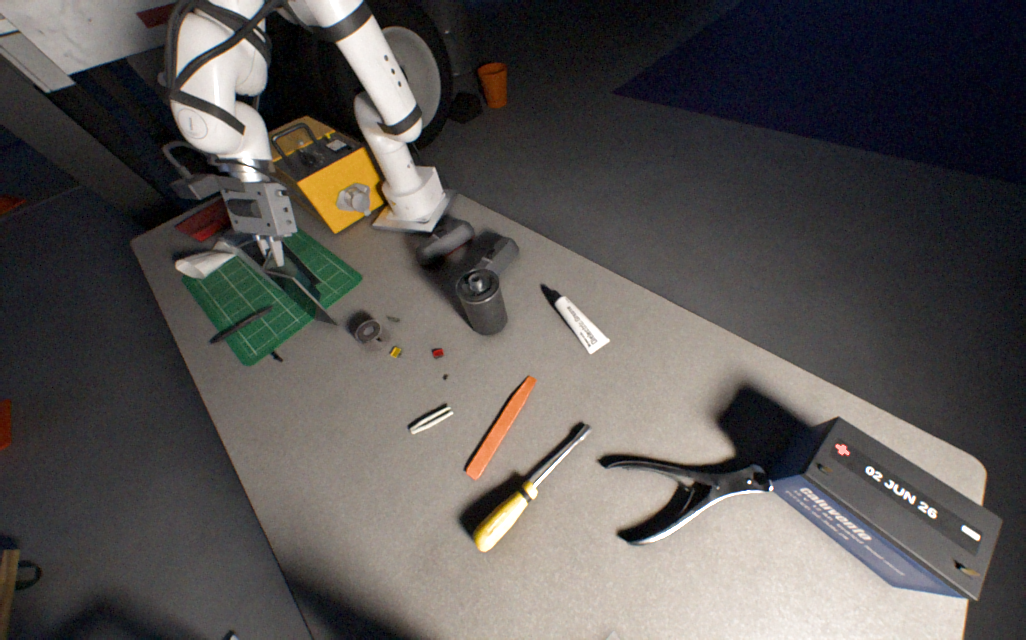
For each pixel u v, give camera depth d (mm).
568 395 551
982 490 419
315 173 760
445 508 472
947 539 326
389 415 564
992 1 3122
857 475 364
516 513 439
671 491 455
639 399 534
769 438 480
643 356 578
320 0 454
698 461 473
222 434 577
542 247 766
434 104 2459
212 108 447
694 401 523
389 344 651
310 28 514
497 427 526
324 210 817
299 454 541
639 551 420
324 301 737
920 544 326
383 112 592
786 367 539
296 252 850
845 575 387
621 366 571
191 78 431
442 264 769
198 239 916
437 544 448
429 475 501
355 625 408
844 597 376
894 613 365
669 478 458
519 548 435
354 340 666
